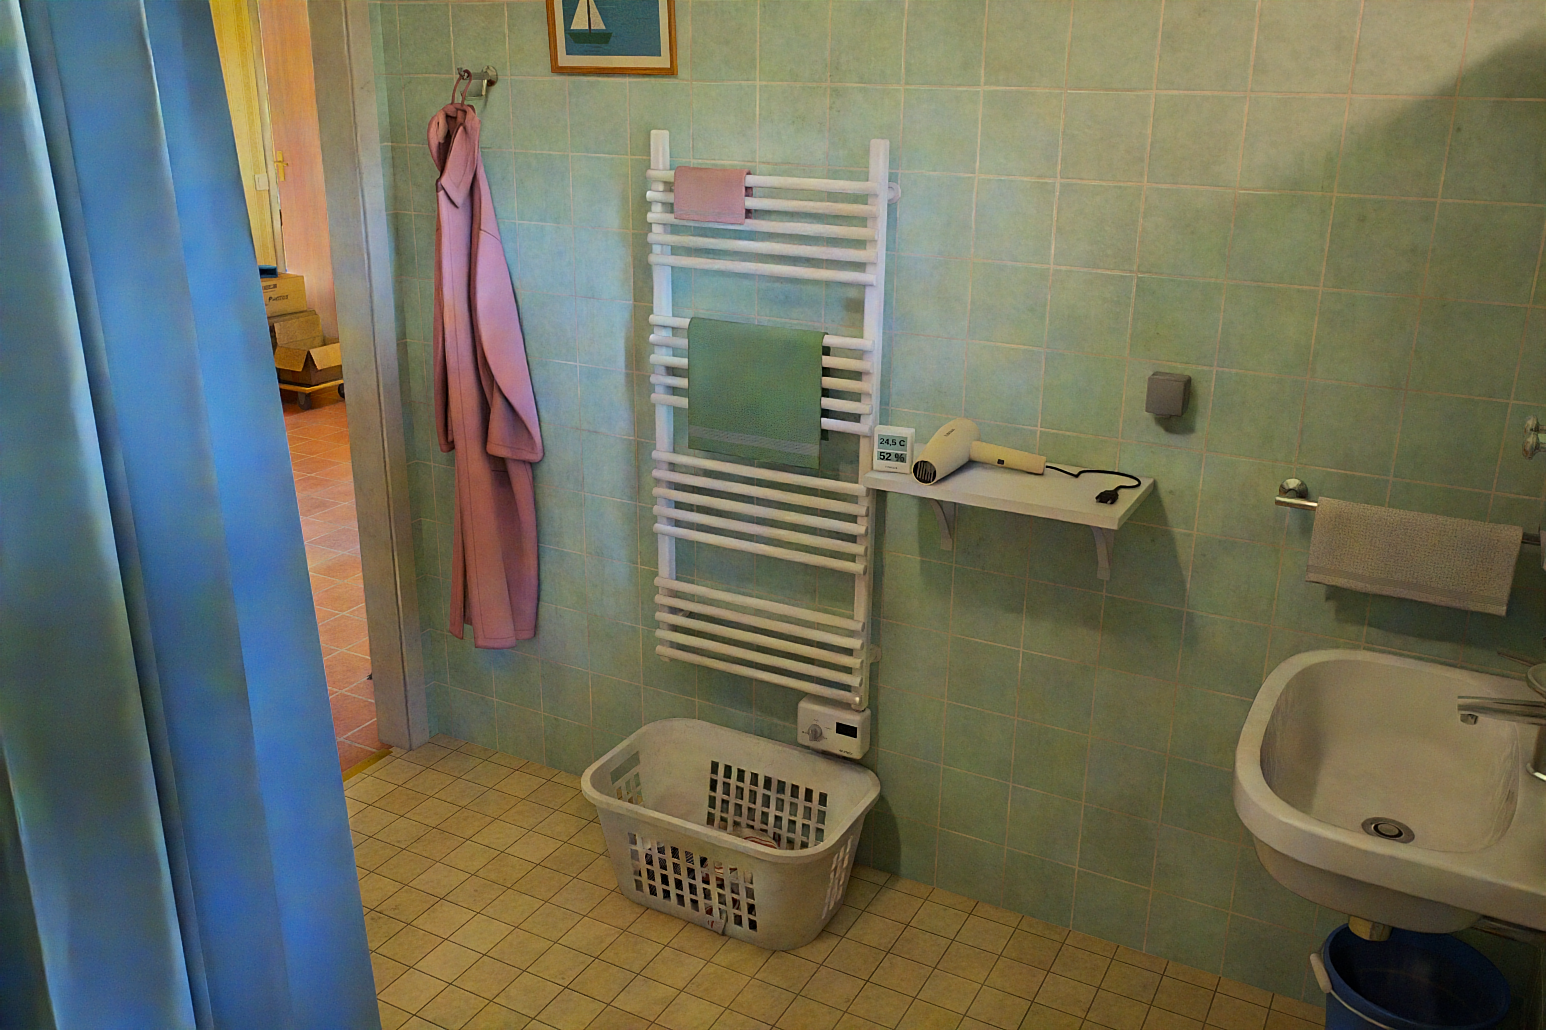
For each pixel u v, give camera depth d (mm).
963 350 2483
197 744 720
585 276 2848
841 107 2462
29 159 568
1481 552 2075
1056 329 2386
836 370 2623
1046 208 2333
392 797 3189
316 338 6757
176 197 662
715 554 2893
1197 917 2585
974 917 2768
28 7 562
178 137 651
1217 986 2571
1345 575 2184
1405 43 2003
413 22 2875
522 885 2858
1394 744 2029
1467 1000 2281
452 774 3293
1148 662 2484
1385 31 2011
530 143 2819
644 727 2972
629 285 2801
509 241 2919
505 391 2872
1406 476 2175
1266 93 2113
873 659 2745
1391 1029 2112
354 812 3125
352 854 786
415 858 2950
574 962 2619
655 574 2990
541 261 2893
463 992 2532
